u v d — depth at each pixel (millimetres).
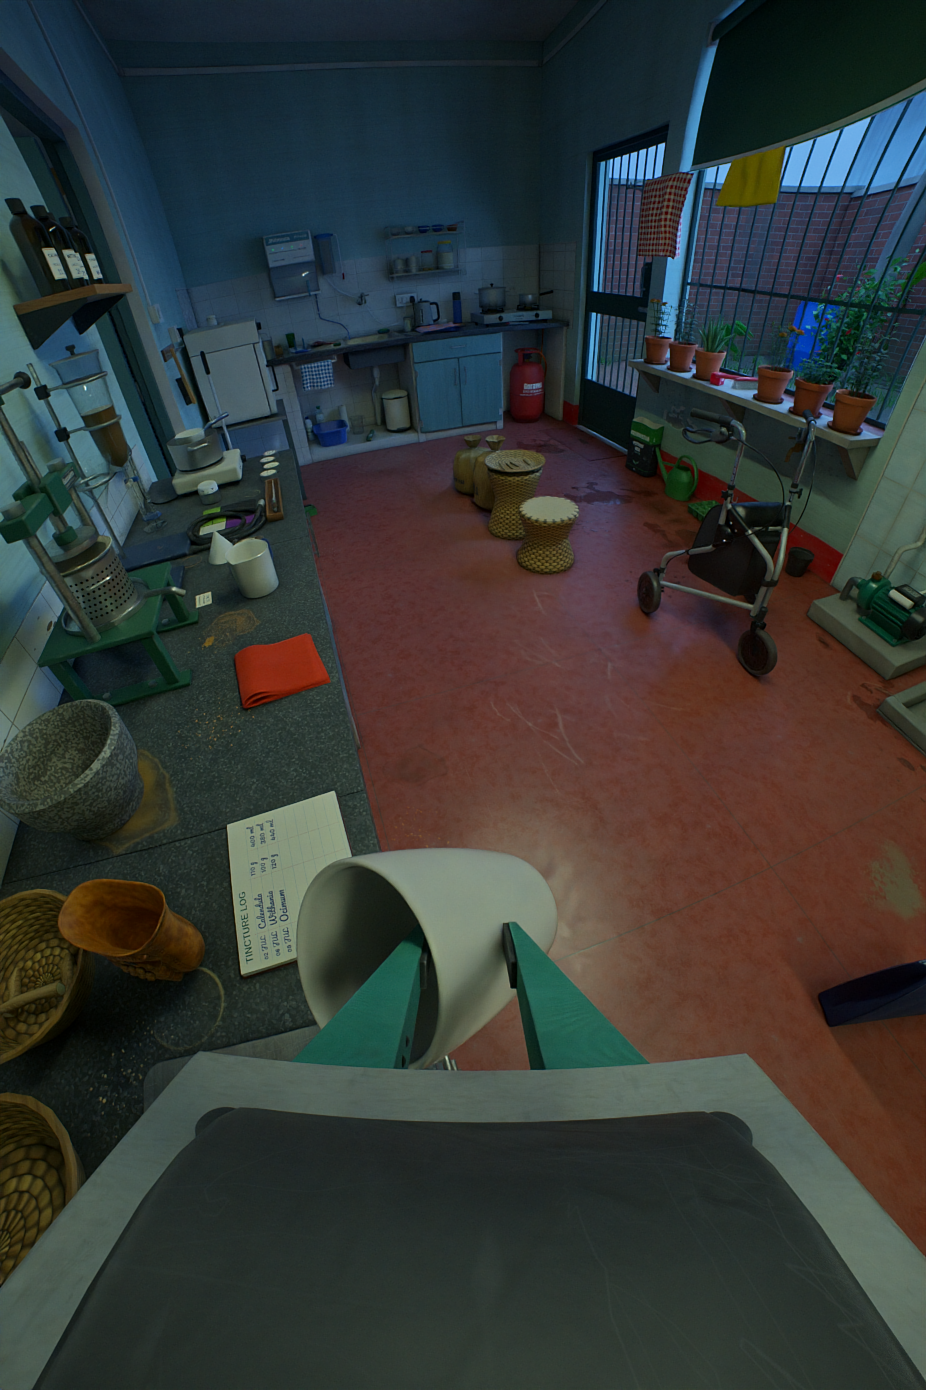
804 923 1175
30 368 867
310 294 3372
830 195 5249
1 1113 362
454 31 2558
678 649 1989
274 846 596
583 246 3179
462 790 1598
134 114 2496
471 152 3094
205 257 3134
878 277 4774
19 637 765
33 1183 355
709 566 1855
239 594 1046
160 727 777
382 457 3911
